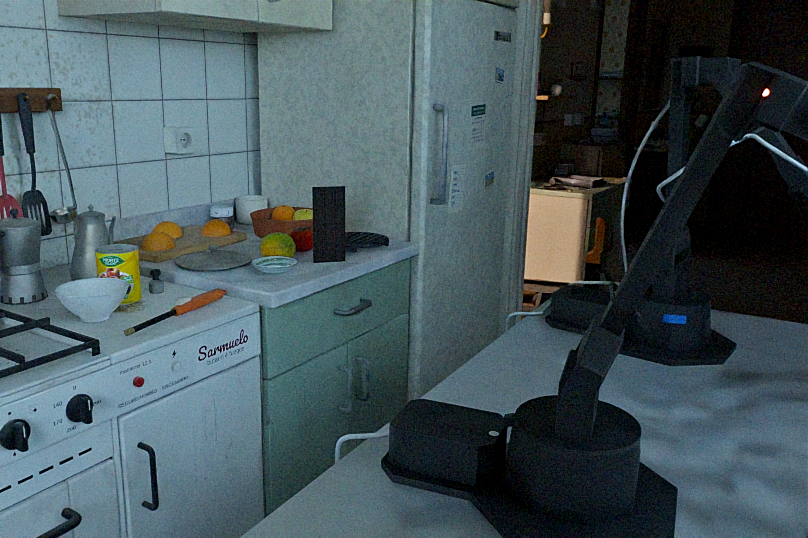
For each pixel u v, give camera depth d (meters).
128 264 1.350
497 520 0.679
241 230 1.952
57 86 1.587
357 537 0.664
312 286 1.491
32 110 1.529
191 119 1.920
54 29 1.561
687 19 6.213
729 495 0.746
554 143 4.284
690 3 6.176
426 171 1.833
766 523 0.700
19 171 1.543
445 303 2.038
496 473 0.757
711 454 0.829
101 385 1.114
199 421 1.307
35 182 1.529
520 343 1.166
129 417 1.170
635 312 0.653
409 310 1.936
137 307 1.352
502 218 2.291
